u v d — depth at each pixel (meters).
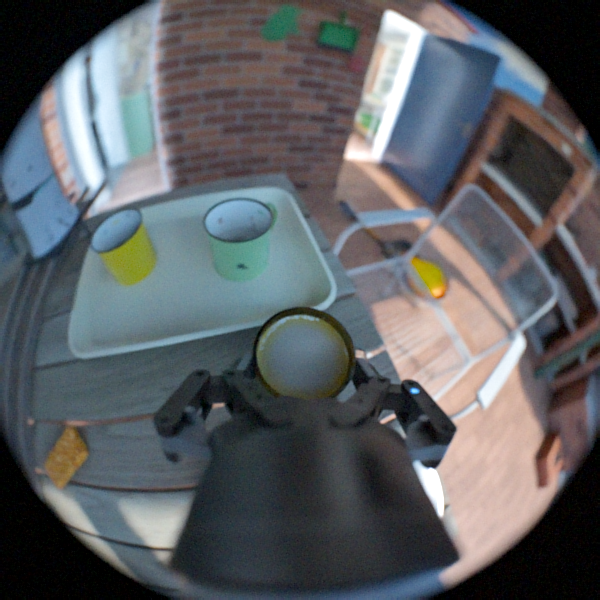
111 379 0.199
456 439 0.844
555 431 0.710
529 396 0.999
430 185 1.950
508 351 0.421
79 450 0.124
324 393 0.159
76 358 0.198
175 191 0.404
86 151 0.939
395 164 2.281
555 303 1.283
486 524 0.459
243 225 0.314
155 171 1.743
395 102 1.887
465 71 0.874
